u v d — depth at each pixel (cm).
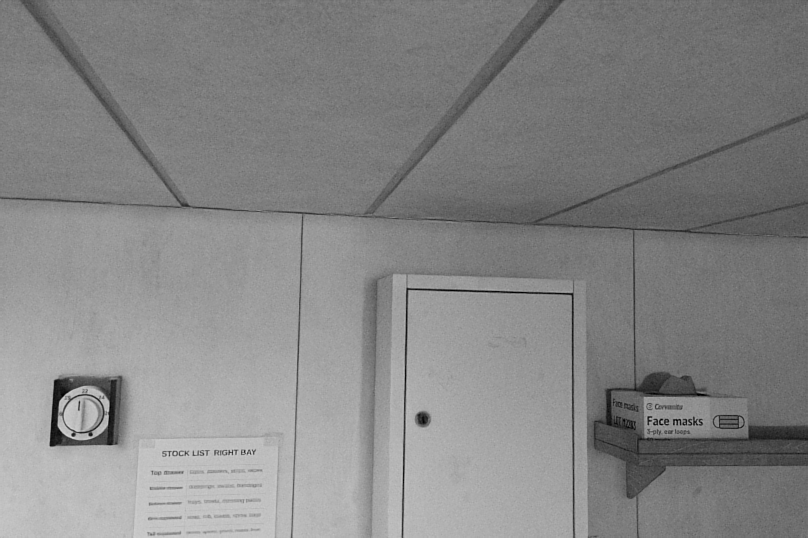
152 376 109.9
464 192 95.8
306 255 115.8
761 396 129.1
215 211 113.7
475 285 104.1
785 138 67.3
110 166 84.5
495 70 51.9
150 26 44.4
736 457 110.8
